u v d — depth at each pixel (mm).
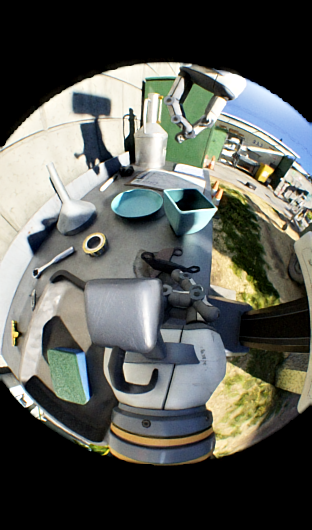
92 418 65
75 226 231
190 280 149
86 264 212
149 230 269
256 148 2915
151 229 271
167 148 545
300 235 1267
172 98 57
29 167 104
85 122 159
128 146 455
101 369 125
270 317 456
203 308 92
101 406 86
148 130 317
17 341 94
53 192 222
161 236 264
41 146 97
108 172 395
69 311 161
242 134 2513
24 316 129
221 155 4023
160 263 190
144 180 392
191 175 482
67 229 225
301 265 217
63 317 152
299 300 318
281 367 607
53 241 228
